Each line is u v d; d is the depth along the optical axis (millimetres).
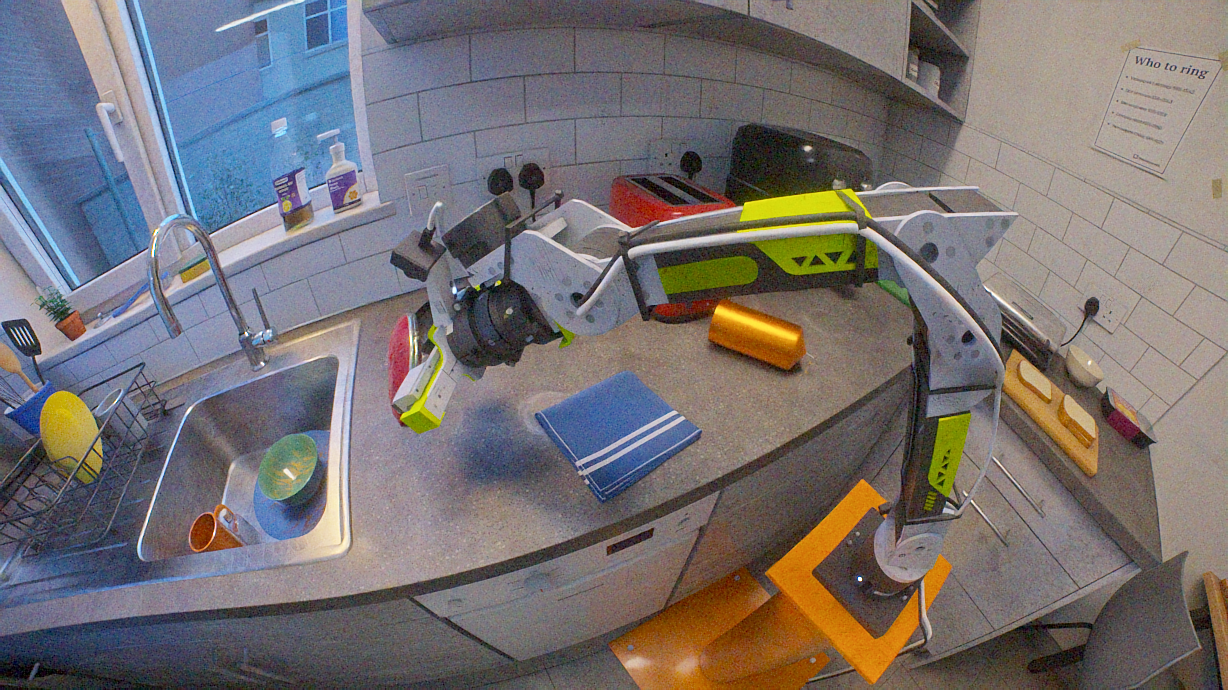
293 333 643
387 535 354
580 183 787
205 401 477
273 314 616
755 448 463
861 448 838
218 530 356
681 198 609
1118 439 357
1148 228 293
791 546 1208
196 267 464
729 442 472
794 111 869
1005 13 412
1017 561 451
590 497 414
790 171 631
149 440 368
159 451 357
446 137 610
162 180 381
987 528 549
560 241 308
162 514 291
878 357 602
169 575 211
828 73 821
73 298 306
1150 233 291
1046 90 426
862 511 459
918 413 247
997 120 621
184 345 503
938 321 167
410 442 459
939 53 678
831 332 656
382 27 321
